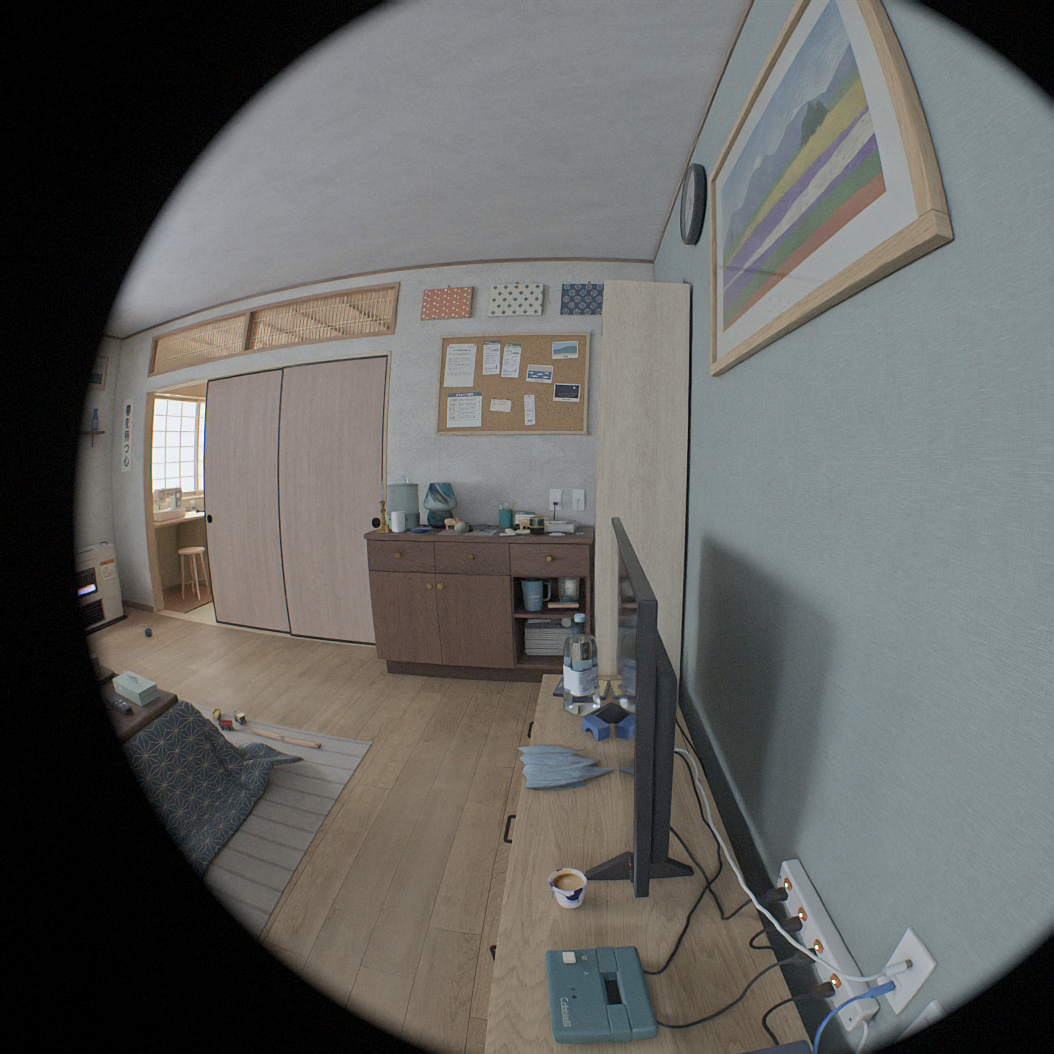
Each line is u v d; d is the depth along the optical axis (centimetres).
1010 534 34.6
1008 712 32.5
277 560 288.8
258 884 84.9
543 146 159.4
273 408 277.8
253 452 278.8
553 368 292.1
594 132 151.5
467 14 77.5
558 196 204.8
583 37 95.8
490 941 94.5
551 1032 41.7
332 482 286.0
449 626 257.9
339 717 201.9
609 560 177.1
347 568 292.7
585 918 68.3
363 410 283.8
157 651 210.1
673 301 170.0
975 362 38.1
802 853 68.8
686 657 178.2
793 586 83.7
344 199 172.6
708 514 148.5
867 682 57.4
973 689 37.6
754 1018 44.9
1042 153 22.9
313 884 95.9
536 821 96.2
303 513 285.3
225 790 114.2
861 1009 35.3
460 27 82.7
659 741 70.4
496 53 98.6
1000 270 32.5
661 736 70.3
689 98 128.9
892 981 34.4
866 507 60.1
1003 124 25.8
